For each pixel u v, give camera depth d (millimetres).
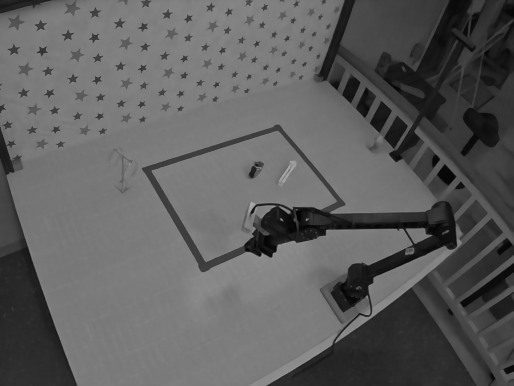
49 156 1733
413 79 2549
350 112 1903
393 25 2339
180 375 1177
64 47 1362
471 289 1672
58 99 1534
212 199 1581
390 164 1683
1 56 1286
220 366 1188
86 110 1636
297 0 1571
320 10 1667
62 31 1307
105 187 1626
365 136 1796
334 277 1354
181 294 1346
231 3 1471
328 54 1927
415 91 2396
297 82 2039
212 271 1394
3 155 1597
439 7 2431
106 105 1658
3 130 1538
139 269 1407
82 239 1484
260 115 1875
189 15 1450
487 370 1698
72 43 1362
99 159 1716
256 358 1196
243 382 1151
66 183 1642
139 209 1559
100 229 1509
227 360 1199
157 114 1820
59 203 1583
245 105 1919
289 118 1865
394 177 1634
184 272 1395
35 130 1608
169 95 1755
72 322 1293
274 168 1672
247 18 1562
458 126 3036
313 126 1832
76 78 1490
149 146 1756
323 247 1432
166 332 1266
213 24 1526
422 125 1728
